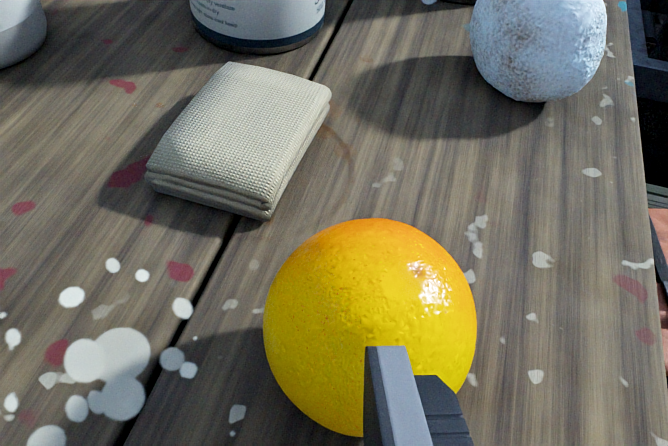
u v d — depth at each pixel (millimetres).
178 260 269
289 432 221
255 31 364
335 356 173
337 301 173
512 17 328
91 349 237
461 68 385
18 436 213
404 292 174
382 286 173
